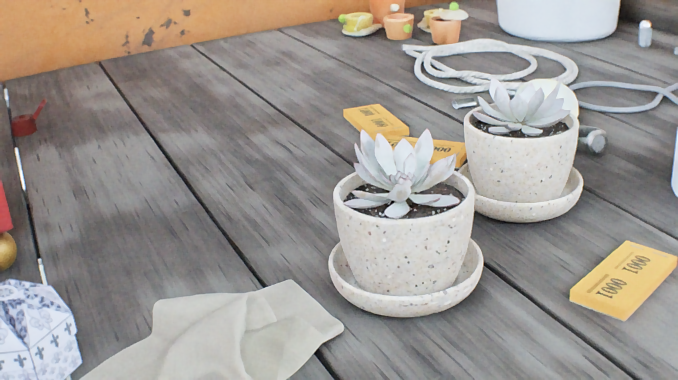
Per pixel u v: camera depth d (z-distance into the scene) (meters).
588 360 0.555
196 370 0.547
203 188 0.875
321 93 1.166
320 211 0.806
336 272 0.640
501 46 1.320
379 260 0.601
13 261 0.721
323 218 0.791
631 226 0.736
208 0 1.504
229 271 0.705
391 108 1.086
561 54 1.299
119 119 1.118
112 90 1.257
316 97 1.150
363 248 0.603
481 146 0.739
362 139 0.638
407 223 0.579
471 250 0.670
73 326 0.570
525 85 1.005
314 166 0.914
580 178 0.776
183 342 0.549
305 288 0.672
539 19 1.352
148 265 0.723
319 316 0.627
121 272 0.713
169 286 0.687
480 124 0.786
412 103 1.101
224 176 0.903
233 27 1.547
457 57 1.307
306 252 0.729
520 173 0.729
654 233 0.720
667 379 0.526
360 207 0.606
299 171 0.903
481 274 0.675
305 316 0.626
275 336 0.560
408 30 1.404
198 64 1.364
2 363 0.526
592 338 0.579
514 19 1.391
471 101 1.069
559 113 0.774
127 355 0.591
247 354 0.562
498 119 0.759
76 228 0.802
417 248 0.589
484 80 1.153
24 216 0.836
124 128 1.080
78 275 0.712
